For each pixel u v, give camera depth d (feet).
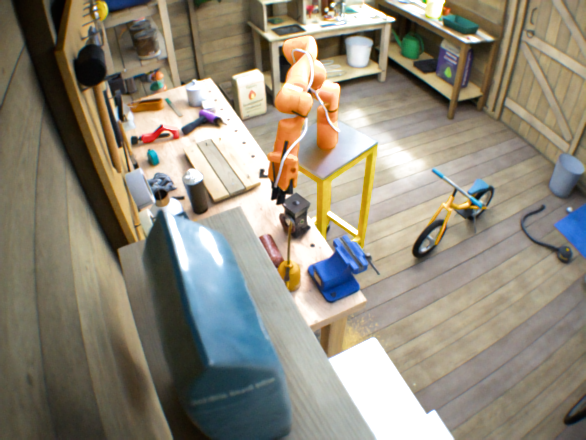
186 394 0.938
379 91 13.375
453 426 6.055
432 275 8.275
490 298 7.795
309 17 12.044
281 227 5.344
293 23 11.737
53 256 1.490
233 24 12.059
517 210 9.472
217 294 1.050
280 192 4.372
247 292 1.148
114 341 1.998
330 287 4.599
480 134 11.692
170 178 6.073
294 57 4.430
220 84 13.050
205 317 0.969
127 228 2.919
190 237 1.164
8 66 1.419
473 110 12.641
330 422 1.588
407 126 11.932
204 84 8.044
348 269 4.503
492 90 12.063
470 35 10.573
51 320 1.205
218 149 6.316
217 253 1.182
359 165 10.710
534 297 7.714
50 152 1.940
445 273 8.292
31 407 0.789
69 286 1.574
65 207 1.963
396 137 11.547
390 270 8.411
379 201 9.790
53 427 0.853
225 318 1.003
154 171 6.203
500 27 10.366
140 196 3.684
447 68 12.192
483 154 11.013
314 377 1.737
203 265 1.103
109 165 2.834
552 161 10.735
